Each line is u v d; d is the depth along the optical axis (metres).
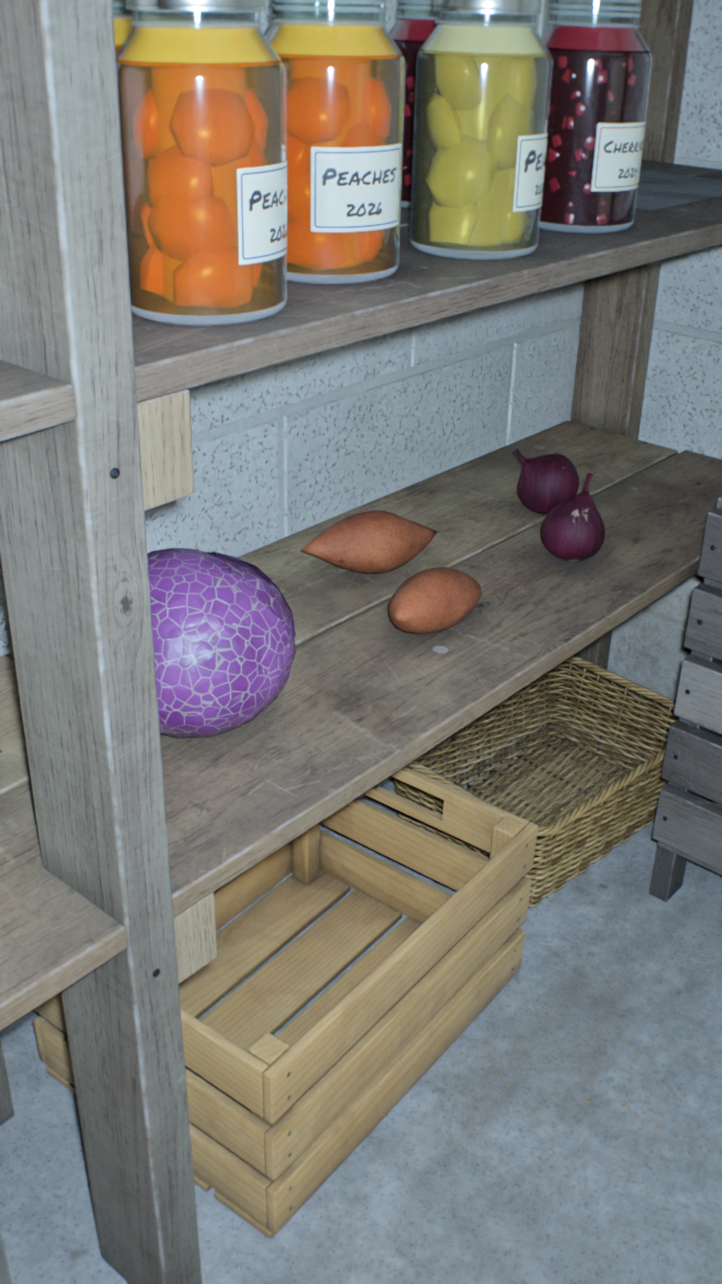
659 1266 0.983
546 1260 0.987
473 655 1.038
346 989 1.243
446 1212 1.027
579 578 1.179
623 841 1.478
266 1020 1.203
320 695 0.975
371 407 1.302
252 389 1.156
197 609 0.850
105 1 0.509
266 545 1.233
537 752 1.645
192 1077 0.978
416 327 1.315
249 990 1.238
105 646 0.638
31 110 0.517
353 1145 1.057
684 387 1.560
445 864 1.265
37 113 0.515
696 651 1.238
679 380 1.562
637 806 1.450
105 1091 0.843
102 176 0.539
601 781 1.592
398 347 1.304
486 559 1.213
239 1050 0.917
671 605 1.692
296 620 1.089
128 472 0.610
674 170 1.338
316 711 0.953
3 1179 1.044
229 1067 0.926
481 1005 1.205
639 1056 1.184
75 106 0.516
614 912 1.372
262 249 0.657
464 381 1.418
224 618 0.854
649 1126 1.110
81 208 0.536
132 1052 0.789
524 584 1.164
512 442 1.543
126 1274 0.953
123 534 0.622
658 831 1.333
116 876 0.714
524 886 1.199
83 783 0.701
